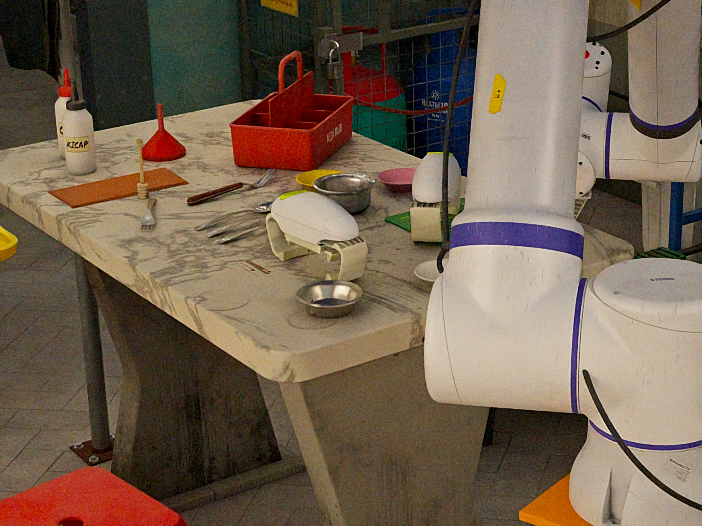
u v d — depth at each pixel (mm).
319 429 2593
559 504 1940
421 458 2737
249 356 2356
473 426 2784
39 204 2932
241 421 3462
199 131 3332
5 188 3050
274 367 2312
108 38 4726
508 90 1893
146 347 3273
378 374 2629
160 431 3352
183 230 2779
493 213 1863
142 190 2936
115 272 2700
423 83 4822
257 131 3055
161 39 4831
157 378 3310
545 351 1824
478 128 1916
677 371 1796
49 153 3220
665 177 2401
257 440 3502
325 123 3083
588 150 2385
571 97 1907
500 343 1835
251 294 2500
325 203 2522
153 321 3265
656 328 1779
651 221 4592
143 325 3254
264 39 4873
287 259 2630
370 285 2520
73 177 3071
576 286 1857
